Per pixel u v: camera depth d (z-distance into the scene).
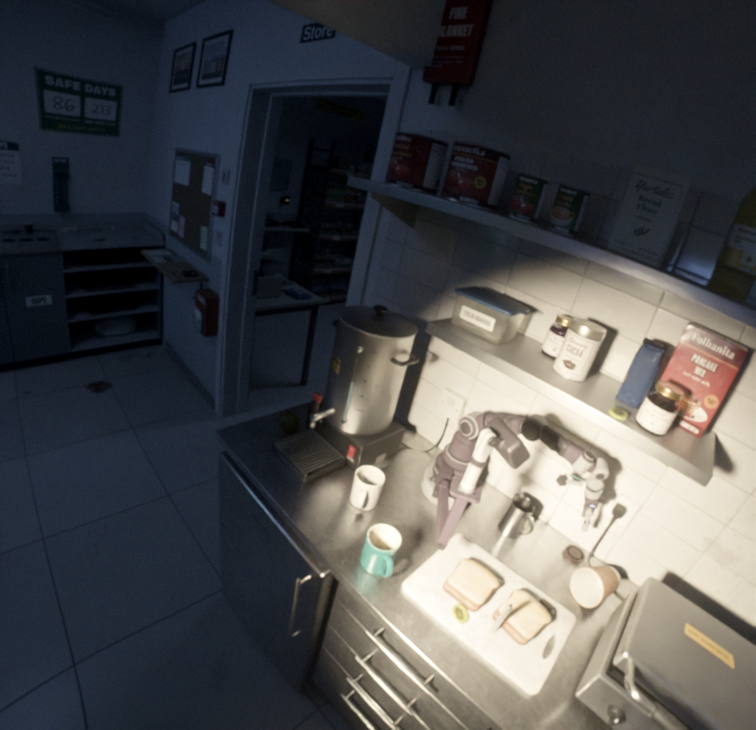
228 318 2.426
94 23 2.337
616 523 1.014
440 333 1.014
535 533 1.123
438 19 1.052
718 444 0.811
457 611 0.832
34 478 1.815
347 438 1.215
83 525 1.682
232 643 1.416
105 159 2.832
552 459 1.132
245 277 2.386
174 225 2.783
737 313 0.567
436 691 0.790
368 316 1.149
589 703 0.647
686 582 0.888
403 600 0.853
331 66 1.448
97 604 1.381
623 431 0.740
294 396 3.181
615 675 0.620
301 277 5.315
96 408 2.457
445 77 1.101
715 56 0.681
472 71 1.054
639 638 0.632
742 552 0.789
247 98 1.895
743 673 0.596
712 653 0.619
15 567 1.396
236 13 1.887
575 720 0.644
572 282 1.011
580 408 0.797
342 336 1.130
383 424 1.238
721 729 0.515
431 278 1.323
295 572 1.027
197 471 2.227
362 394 1.156
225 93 2.066
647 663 0.587
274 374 3.414
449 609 0.840
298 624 1.094
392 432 1.277
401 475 1.250
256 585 1.256
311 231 4.769
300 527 0.983
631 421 0.761
